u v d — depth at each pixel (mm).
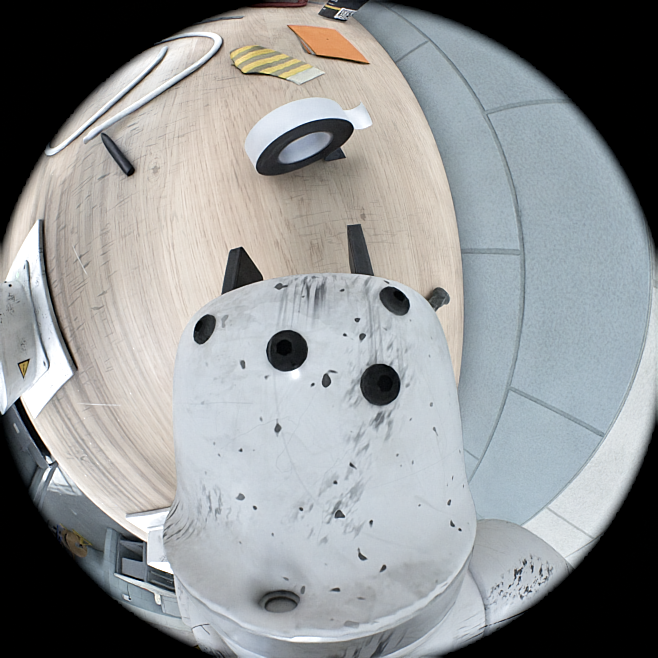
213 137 106
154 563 85
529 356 193
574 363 124
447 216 229
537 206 118
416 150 184
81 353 100
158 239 119
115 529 708
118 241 100
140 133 67
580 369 115
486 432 286
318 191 161
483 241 213
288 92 110
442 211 223
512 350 219
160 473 159
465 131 141
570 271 109
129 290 117
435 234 226
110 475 124
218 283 150
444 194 218
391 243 204
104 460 120
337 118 79
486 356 267
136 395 136
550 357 160
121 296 114
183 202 118
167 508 165
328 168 157
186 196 118
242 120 109
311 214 165
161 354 142
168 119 75
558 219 100
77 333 94
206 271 144
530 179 107
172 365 149
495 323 238
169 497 168
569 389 131
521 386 211
